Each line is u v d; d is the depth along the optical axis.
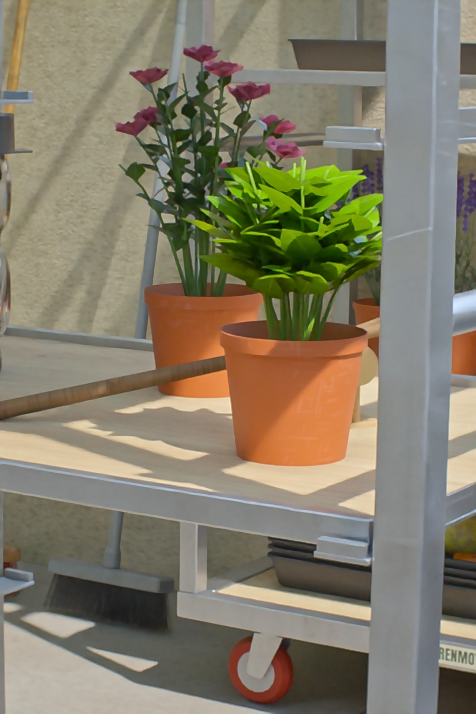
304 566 3.317
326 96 3.700
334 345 1.384
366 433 1.529
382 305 1.174
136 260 3.983
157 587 3.708
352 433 1.528
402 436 1.178
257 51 3.767
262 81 3.106
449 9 1.143
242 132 1.684
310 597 3.296
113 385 1.549
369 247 1.405
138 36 3.910
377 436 1.188
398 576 1.192
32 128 4.082
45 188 4.084
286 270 1.385
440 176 1.153
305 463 1.406
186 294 1.682
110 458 1.422
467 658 3.024
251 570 3.449
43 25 4.034
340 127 1.171
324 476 1.374
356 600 3.281
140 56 3.914
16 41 4.012
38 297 4.130
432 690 1.218
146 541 4.061
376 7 3.618
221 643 3.682
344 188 1.376
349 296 3.658
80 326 4.081
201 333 1.654
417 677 1.196
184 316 1.652
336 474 1.381
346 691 3.410
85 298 4.064
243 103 1.712
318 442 1.404
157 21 3.881
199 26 3.142
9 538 4.260
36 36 4.047
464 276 3.176
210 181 1.672
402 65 1.146
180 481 1.351
